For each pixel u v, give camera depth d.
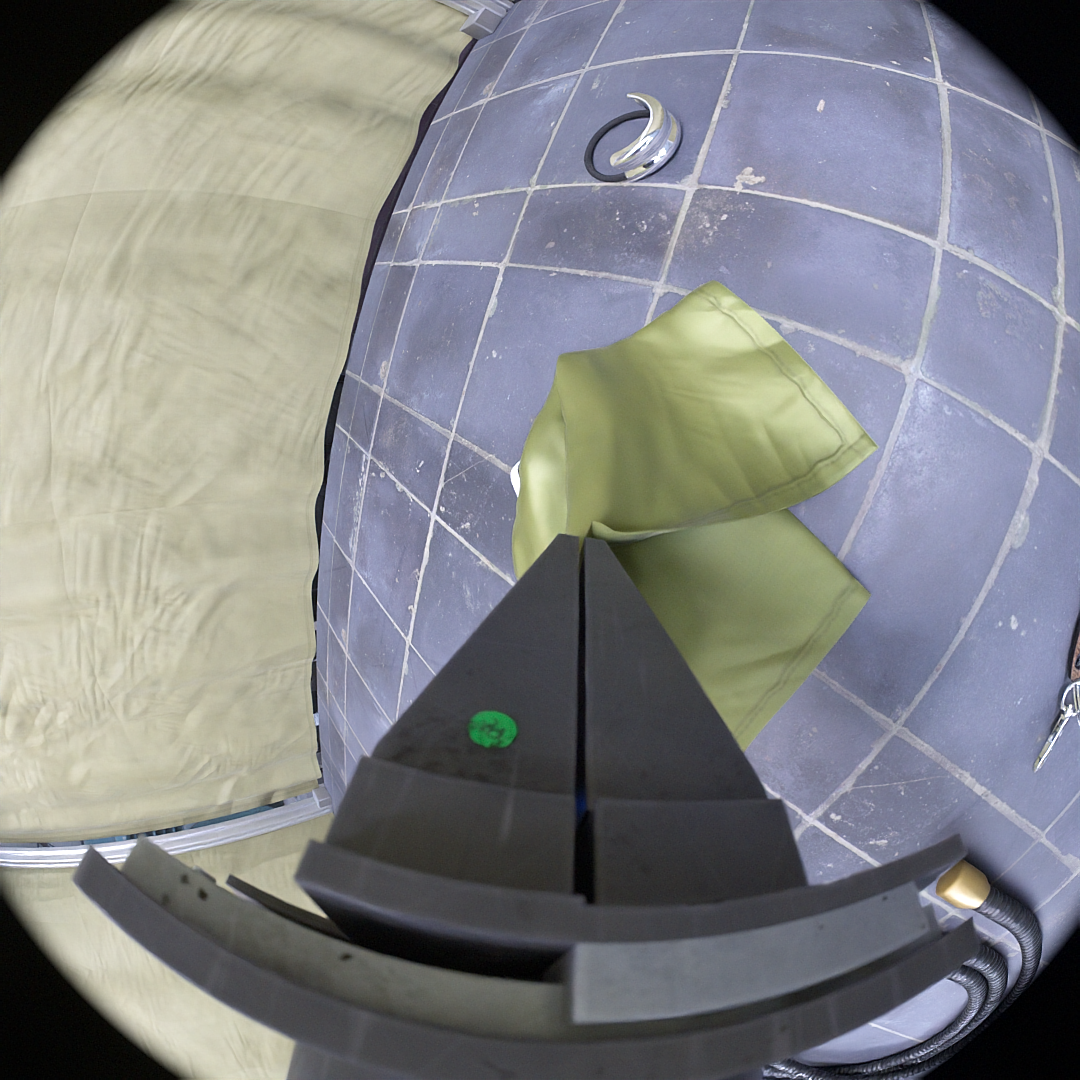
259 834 0.527
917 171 0.075
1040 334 0.062
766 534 0.141
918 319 0.096
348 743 0.477
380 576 0.347
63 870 0.186
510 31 0.197
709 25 0.102
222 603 0.407
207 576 0.363
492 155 0.223
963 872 0.070
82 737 0.283
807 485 0.127
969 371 0.087
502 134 0.215
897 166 0.081
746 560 0.147
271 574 0.424
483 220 0.233
